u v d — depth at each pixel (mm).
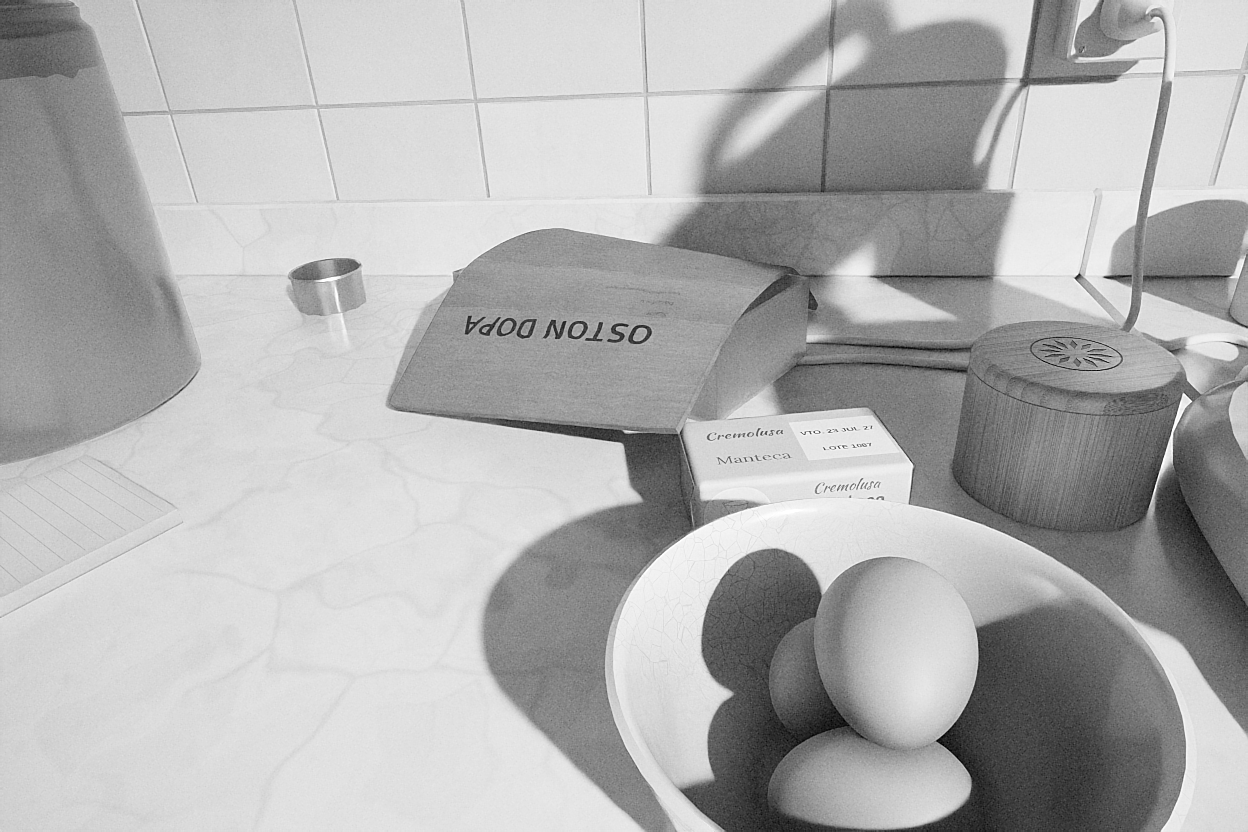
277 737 294
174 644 340
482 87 699
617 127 696
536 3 660
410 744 288
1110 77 619
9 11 426
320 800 270
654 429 407
